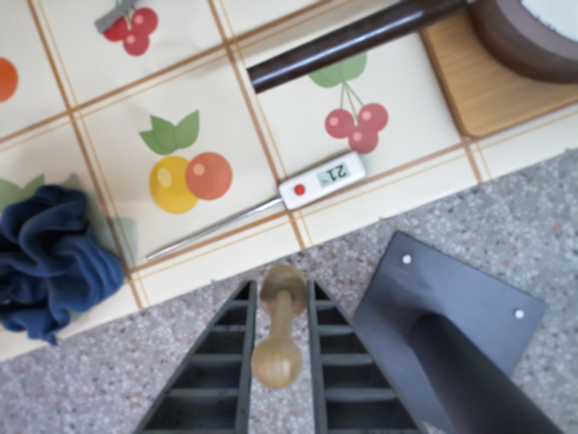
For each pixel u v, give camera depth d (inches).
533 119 15.41
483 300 43.40
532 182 43.39
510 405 22.76
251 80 11.18
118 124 17.16
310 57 11.17
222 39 16.69
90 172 17.29
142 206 17.04
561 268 43.07
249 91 16.57
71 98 17.38
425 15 11.24
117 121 17.17
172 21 16.92
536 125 15.40
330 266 45.64
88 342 48.67
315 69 11.43
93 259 16.16
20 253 16.63
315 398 5.44
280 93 16.43
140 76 17.06
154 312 47.81
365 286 45.22
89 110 17.30
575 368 42.92
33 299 17.09
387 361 44.45
